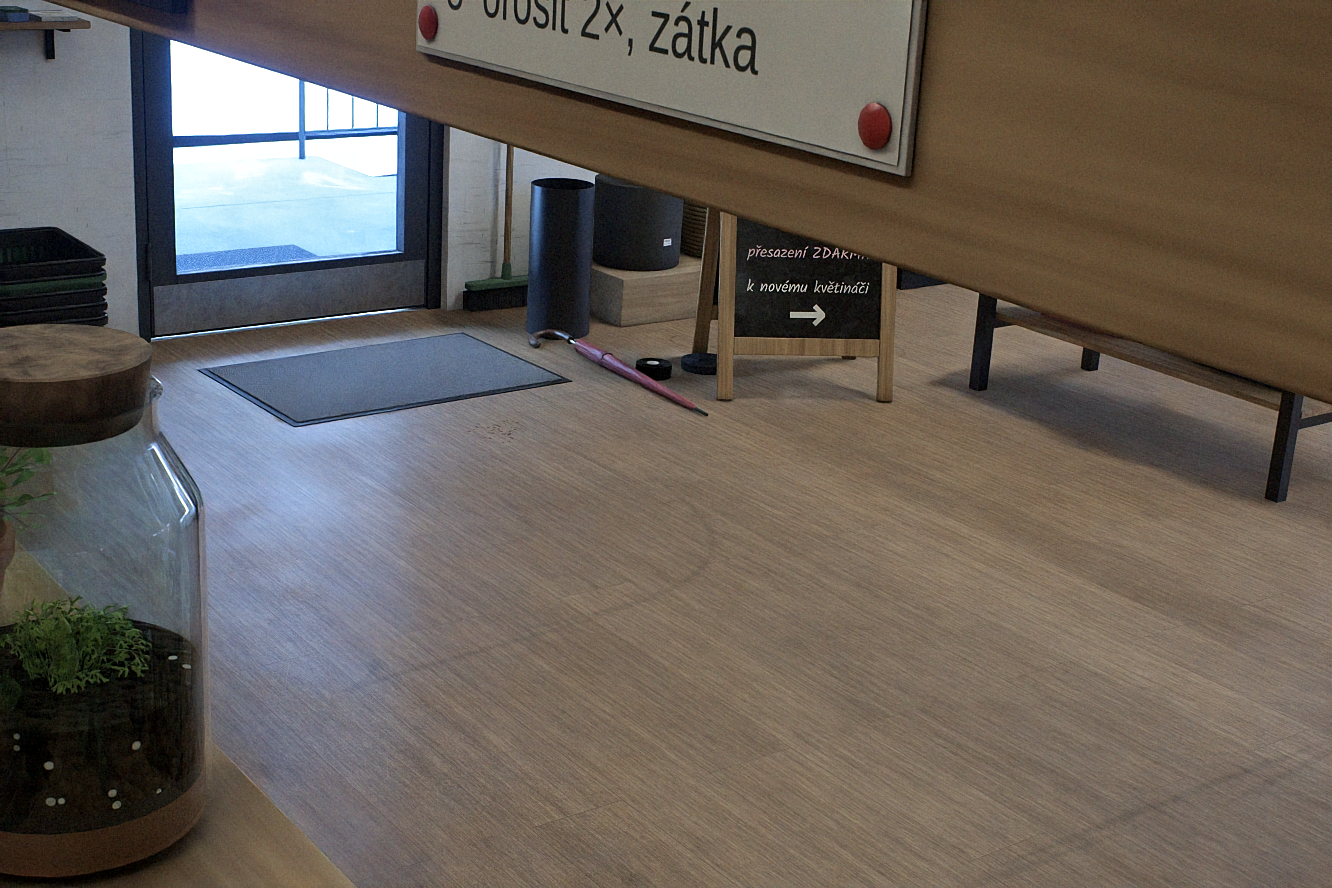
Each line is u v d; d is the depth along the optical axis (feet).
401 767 10.402
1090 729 11.331
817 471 15.656
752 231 17.328
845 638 12.424
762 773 10.574
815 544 14.042
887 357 17.619
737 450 16.067
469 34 1.647
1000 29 1.150
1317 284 0.992
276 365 17.644
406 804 10.016
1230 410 18.091
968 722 11.333
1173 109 1.052
